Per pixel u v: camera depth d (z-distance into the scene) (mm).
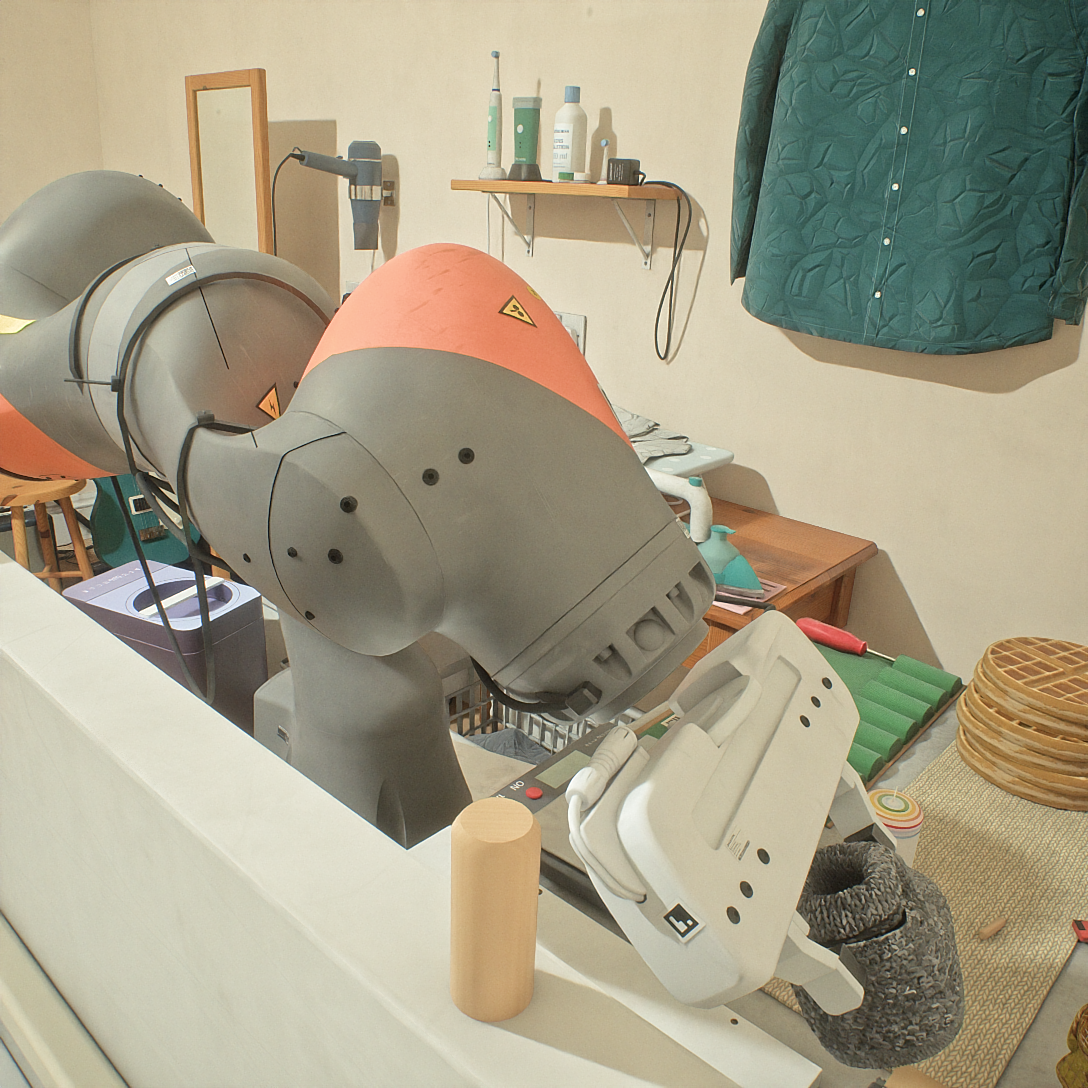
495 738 2168
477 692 2453
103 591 2093
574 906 773
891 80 1359
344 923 96
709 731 366
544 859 792
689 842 319
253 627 2112
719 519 1695
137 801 120
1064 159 1258
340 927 95
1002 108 1266
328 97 2324
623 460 373
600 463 362
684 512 1700
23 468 593
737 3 1572
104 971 152
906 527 1599
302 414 346
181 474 384
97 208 597
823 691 449
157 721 130
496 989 84
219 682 2040
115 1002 152
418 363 343
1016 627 1513
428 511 334
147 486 464
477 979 84
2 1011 178
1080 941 752
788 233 1506
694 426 1838
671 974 315
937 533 1565
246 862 104
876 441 1599
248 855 105
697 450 1722
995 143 1282
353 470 326
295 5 2325
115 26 2925
